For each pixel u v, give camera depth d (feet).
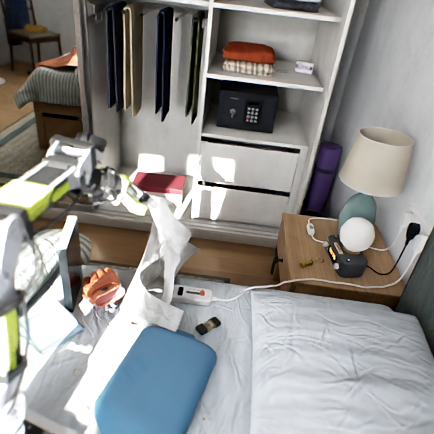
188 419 2.618
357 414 2.413
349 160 4.566
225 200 7.477
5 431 2.143
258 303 3.384
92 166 2.532
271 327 3.069
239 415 2.809
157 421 2.536
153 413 2.574
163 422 2.539
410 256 4.475
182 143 8.922
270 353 2.860
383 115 5.823
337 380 2.613
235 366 3.143
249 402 2.900
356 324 3.111
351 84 7.650
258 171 7.111
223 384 2.999
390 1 6.200
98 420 2.548
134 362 2.880
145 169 9.281
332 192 7.955
